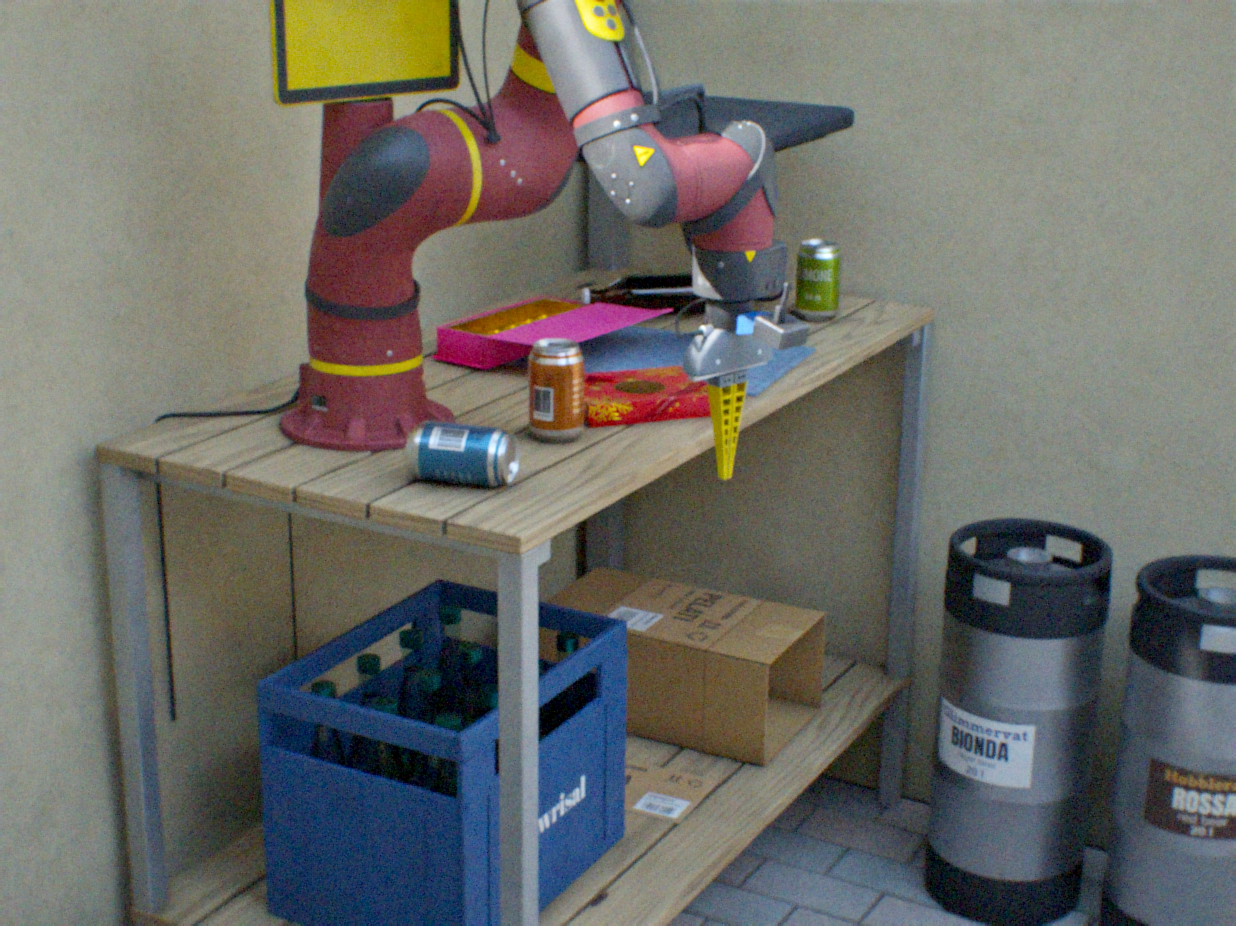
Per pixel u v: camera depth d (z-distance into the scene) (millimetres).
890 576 3119
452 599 2614
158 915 2391
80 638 2298
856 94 2923
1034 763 2744
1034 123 2796
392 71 2164
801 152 2994
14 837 2256
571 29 1866
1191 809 2611
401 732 2204
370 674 2394
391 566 2857
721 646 2798
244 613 2567
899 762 3149
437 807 2209
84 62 2148
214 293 2406
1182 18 2651
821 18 2918
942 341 2961
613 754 2522
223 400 2393
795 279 3059
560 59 1875
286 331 2545
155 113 2260
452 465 2057
